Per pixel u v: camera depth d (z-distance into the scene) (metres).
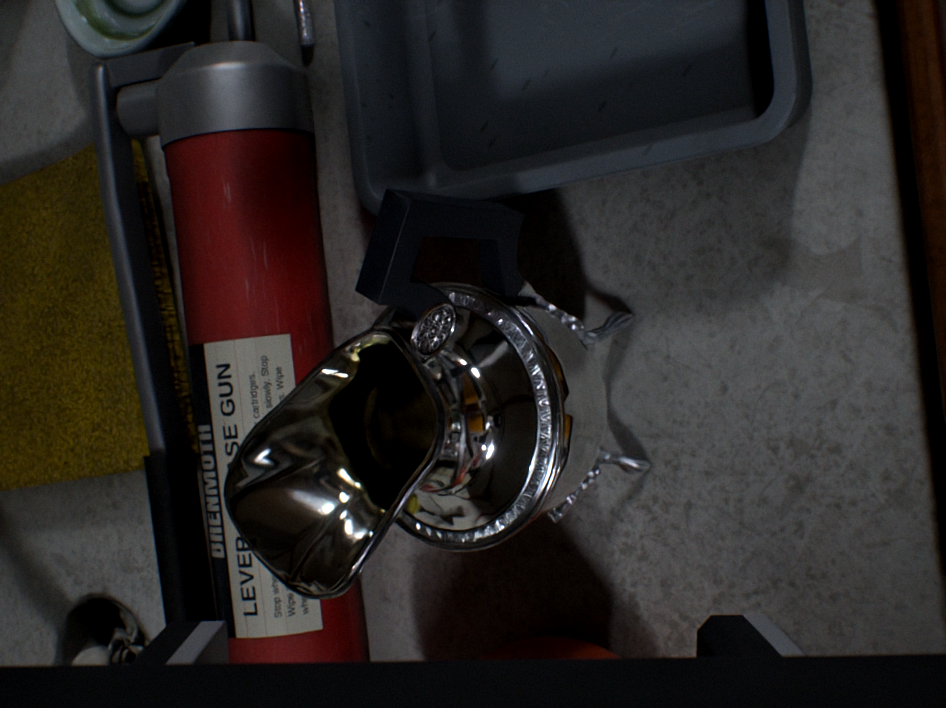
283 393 0.506
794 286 0.426
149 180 0.607
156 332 0.549
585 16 0.461
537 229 0.483
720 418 0.444
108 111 0.544
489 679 0.112
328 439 0.392
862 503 0.417
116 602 0.639
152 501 0.536
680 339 0.451
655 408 0.458
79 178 0.607
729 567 0.445
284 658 0.503
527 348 0.384
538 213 0.482
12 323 0.651
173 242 0.600
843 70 0.412
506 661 0.116
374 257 0.348
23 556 0.682
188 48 0.534
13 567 0.687
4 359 0.656
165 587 0.535
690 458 0.451
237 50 0.512
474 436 0.384
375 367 0.390
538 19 0.473
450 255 0.507
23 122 0.661
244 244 0.505
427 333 0.370
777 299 0.430
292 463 0.386
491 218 0.369
